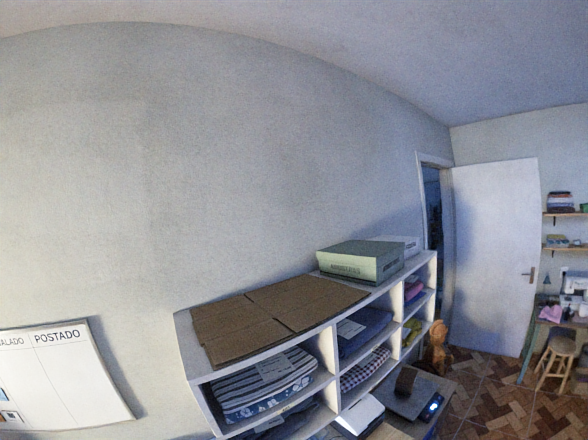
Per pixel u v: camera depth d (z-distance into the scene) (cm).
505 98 110.6
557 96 82.4
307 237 80.1
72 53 31.2
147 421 41.3
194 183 57.2
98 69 37.6
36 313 27.9
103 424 31.5
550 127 109.5
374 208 104.7
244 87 65.8
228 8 49.4
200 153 58.1
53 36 25.1
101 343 38.7
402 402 83.7
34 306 27.9
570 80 57.5
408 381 89.7
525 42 48.4
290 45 75.0
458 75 93.6
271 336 38.7
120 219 45.2
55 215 34.1
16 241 26.1
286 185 75.2
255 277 67.7
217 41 58.9
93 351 36.1
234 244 64.0
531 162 124.0
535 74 69.1
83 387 31.5
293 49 78.0
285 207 74.8
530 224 131.4
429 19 54.9
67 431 23.1
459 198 187.0
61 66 30.0
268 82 71.2
